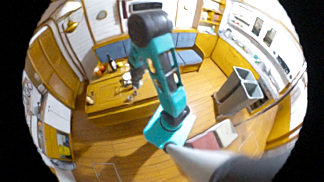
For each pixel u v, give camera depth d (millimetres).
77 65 1394
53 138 377
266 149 717
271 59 877
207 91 1826
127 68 1093
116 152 1041
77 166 578
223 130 982
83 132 1099
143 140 1225
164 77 253
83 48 1211
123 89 913
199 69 2038
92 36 1134
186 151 139
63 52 926
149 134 516
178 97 310
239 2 817
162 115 422
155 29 170
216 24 1600
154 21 158
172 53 254
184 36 1640
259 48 1129
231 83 1121
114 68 1002
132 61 342
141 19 142
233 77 1068
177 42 1726
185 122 574
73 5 118
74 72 1447
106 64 1050
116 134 1225
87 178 497
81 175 470
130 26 174
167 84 284
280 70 674
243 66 1478
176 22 1579
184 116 398
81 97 1528
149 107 905
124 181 734
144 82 981
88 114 693
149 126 547
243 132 1249
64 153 480
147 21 148
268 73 1054
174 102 301
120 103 818
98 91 870
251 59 1204
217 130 988
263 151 782
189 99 1697
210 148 854
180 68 1845
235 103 1007
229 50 1729
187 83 1920
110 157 964
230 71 1907
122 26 1286
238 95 952
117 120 896
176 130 539
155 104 901
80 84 1737
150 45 190
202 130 1350
